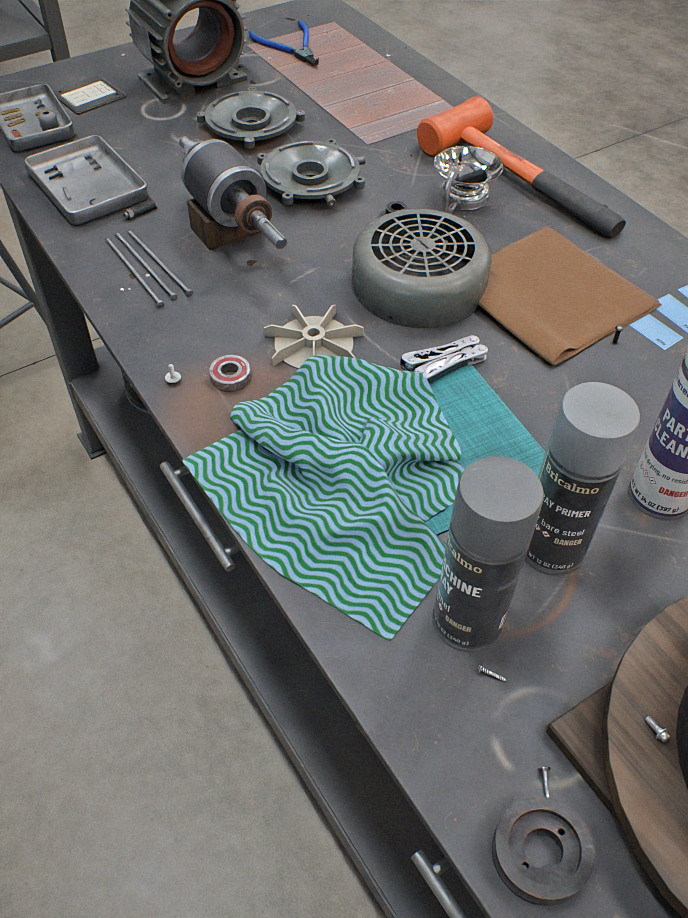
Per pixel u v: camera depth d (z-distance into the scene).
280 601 0.811
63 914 1.409
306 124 1.356
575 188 1.208
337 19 1.599
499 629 0.769
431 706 0.746
